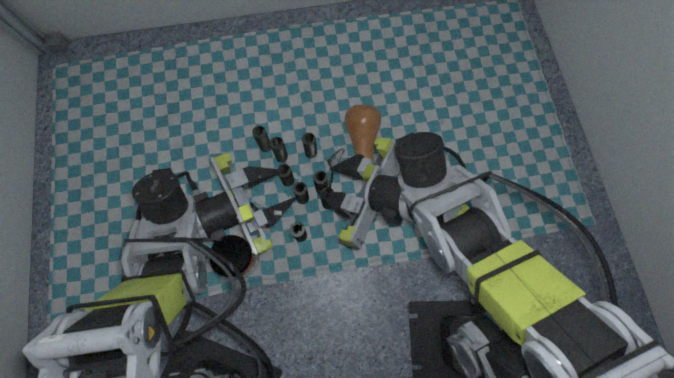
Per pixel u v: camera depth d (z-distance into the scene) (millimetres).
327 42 790
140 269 472
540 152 732
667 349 637
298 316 644
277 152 666
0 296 588
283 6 798
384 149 549
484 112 753
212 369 567
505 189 711
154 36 786
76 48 775
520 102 761
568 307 324
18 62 710
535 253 367
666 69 558
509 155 729
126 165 709
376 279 663
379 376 621
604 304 313
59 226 676
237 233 679
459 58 785
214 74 764
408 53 786
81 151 715
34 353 296
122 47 778
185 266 472
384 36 796
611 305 309
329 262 667
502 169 721
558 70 783
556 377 285
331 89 760
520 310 330
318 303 650
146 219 469
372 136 687
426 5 821
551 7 777
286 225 683
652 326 650
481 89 767
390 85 765
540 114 754
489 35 802
